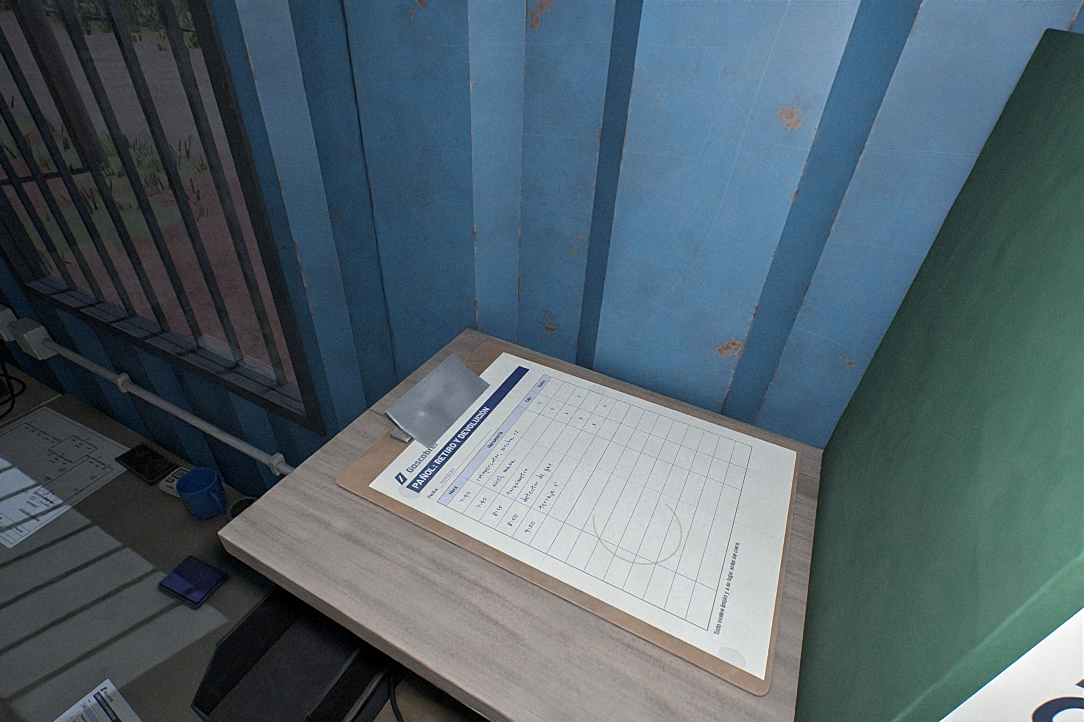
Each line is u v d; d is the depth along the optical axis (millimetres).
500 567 358
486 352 559
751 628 330
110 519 1177
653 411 493
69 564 1086
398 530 380
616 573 356
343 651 970
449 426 463
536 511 394
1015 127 269
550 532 380
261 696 904
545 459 437
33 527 1151
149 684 914
